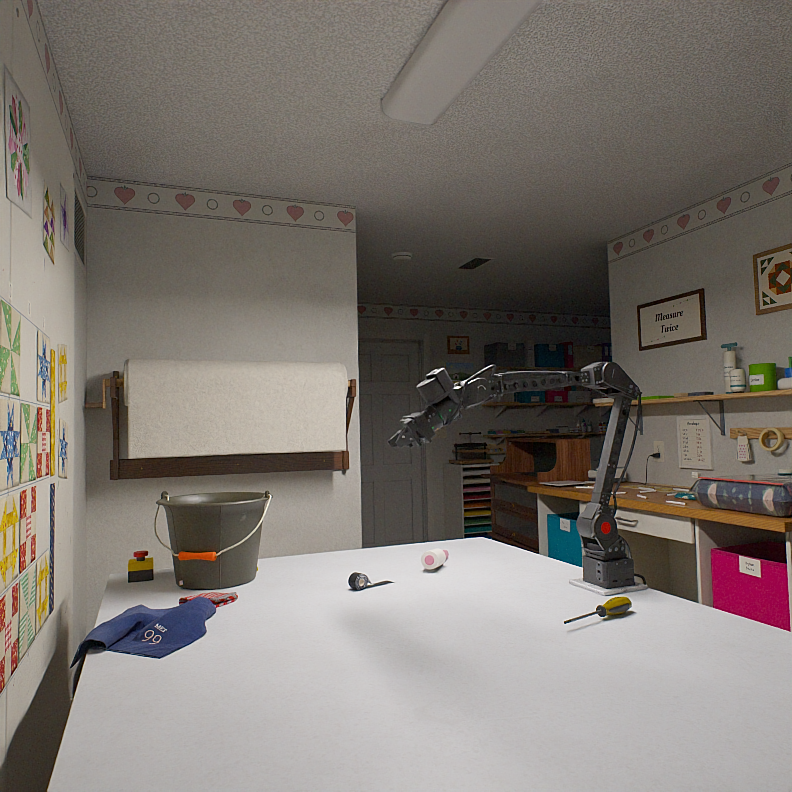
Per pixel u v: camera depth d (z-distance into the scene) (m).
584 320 6.270
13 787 1.188
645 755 0.787
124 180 2.708
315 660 1.139
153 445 2.453
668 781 0.729
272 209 2.937
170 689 1.025
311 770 0.770
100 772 0.777
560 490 3.206
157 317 2.726
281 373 2.663
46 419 1.528
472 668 1.084
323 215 3.026
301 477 2.917
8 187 1.156
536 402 5.769
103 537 2.601
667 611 1.386
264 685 1.032
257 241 2.904
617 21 1.728
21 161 1.265
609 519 1.573
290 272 2.952
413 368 5.626
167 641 1.243
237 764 0.788
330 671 1.085
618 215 3.339
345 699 0.971
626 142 2.474
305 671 1.088
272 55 1.848
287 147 2.449
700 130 2.386
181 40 1.768
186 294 2.776
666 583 3.286
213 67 1.902
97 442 2.613
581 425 6.117
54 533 1.637
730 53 1.891
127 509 2.640
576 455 3.799
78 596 2.338
